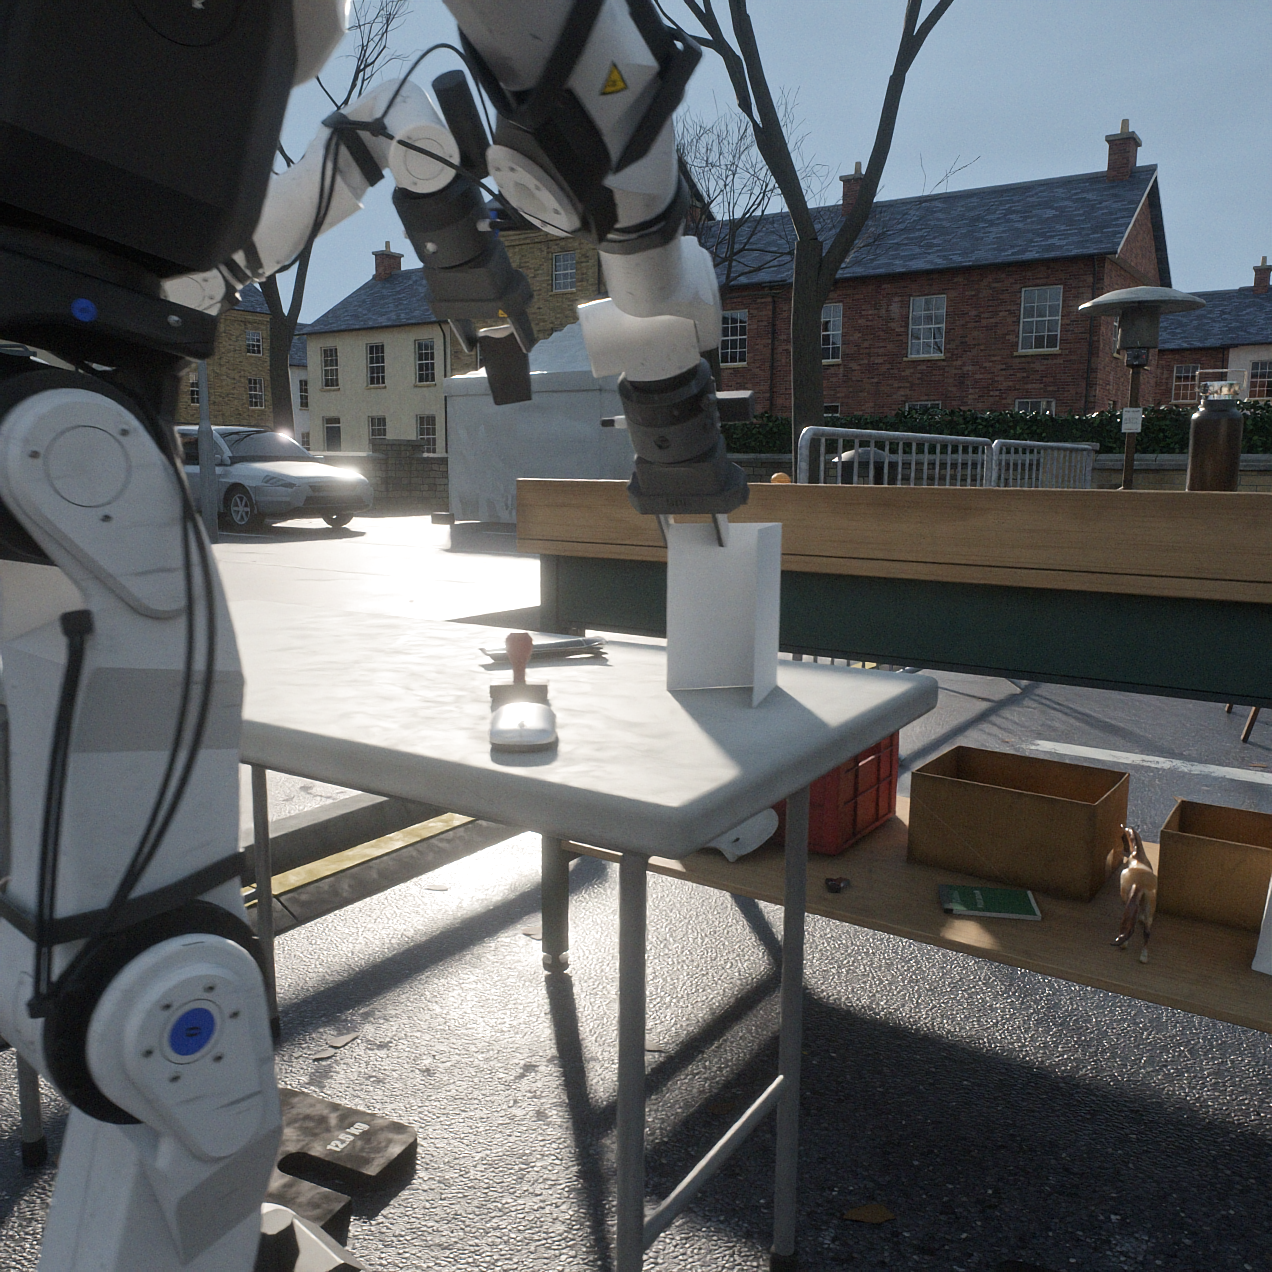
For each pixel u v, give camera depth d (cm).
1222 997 150.1
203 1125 69.4
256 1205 78.0
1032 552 149.9
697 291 89.2
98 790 66.9
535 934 228.6
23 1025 67.9
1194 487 172.7
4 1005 70.1
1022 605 154.9
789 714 106.1
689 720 103.4
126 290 63.7
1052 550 148.3
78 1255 73.6
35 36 54.9
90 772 66.4
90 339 73.9
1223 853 171.6
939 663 162.9
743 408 110.7
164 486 64.3
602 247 79.7
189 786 71.2
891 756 220.8
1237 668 140.4
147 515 63.8
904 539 160.0
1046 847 185.0
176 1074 67.4
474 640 148.5
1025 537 150.2
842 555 165.9
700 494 108.1
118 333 63.7
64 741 62.0
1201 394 171.9
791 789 92.6
